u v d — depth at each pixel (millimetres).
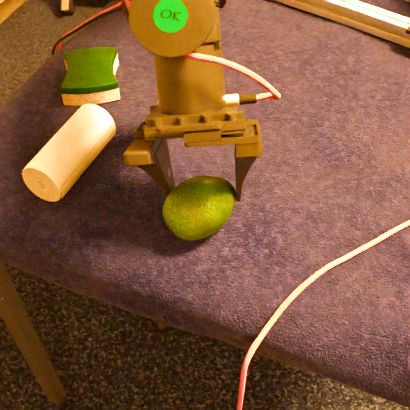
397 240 540
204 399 1095
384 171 602
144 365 1145
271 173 607
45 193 569
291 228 554
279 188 591
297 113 674
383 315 481
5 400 1088
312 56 756
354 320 483
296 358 493
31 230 563
